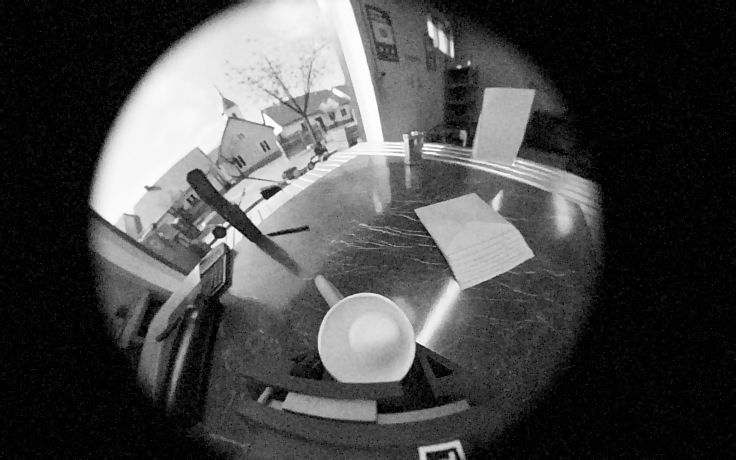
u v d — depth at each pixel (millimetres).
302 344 146
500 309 97
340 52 756
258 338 164
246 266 291
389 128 1326
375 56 741
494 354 74
